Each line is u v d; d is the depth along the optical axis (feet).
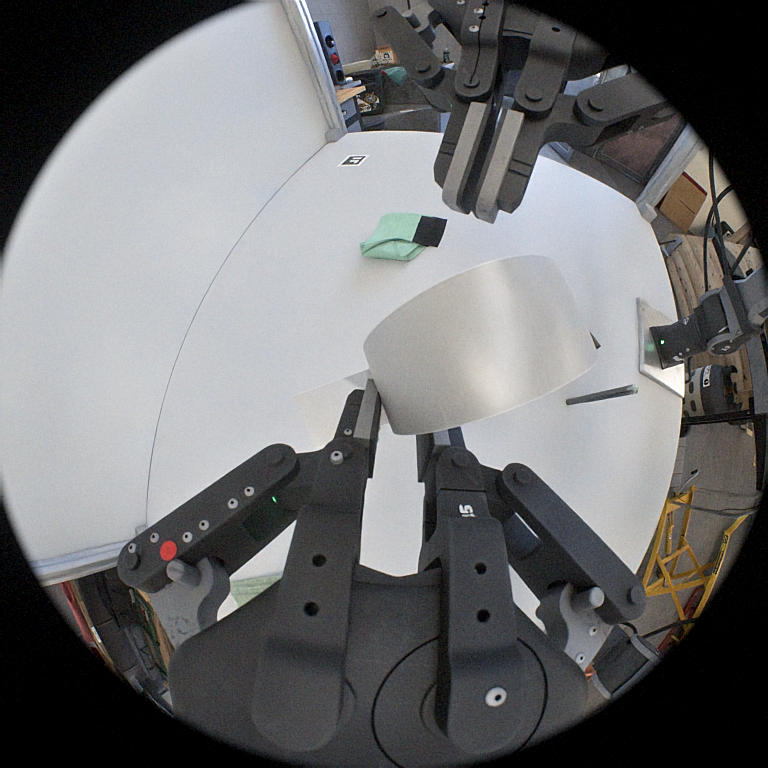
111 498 0.735
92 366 0.613
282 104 0.876
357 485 0.165
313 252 1.148
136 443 0.969
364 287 1.037
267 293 1.142
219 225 1.125
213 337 1.160
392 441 0.874
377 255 1.002
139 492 0.981
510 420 0.811
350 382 0.446
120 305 0.706
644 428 0.652
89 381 0.605
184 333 1.212
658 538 1.622
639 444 0.645
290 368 1.014
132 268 0.699
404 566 0.751
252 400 1.018
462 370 0.170
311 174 1.390
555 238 0.931
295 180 1.409
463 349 0.168
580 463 0.710
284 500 0.183
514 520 0.189
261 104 0.754
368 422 0.234
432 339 0.181
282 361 1.030
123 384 0.837
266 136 0.991
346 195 1.231
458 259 0.991
